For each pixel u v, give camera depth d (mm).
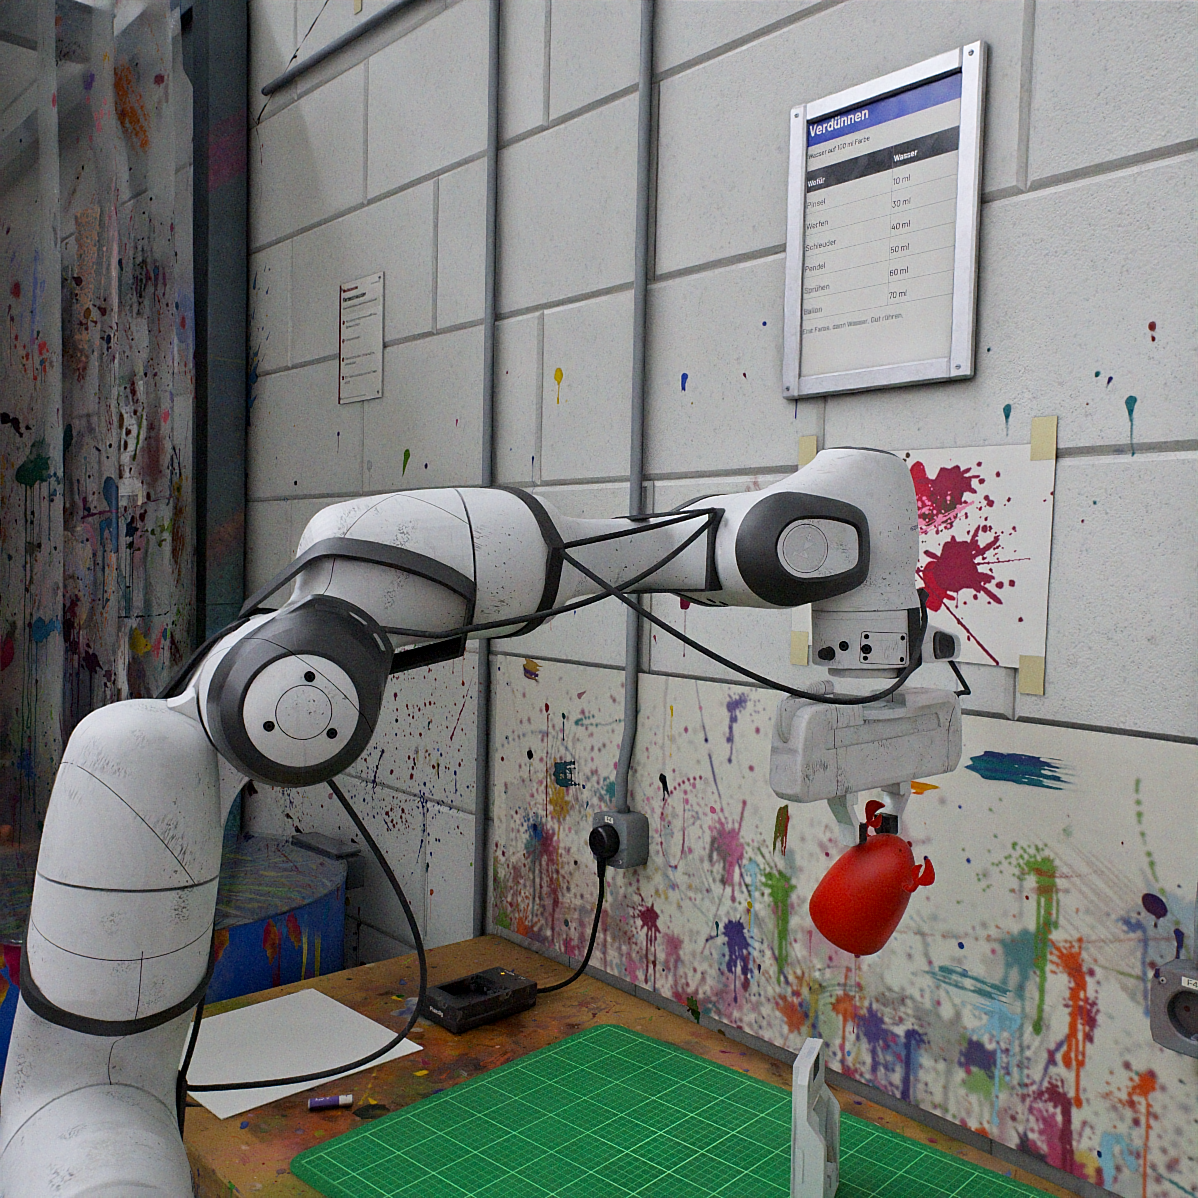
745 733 1341
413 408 1887
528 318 1655
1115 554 1024
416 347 1878
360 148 2009
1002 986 1101
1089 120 1042
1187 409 979
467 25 1766
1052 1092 1065
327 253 2100
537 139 1638
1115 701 1024
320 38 2112
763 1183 1037
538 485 1648
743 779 1343
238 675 686
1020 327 1091
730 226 1363
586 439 1562
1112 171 1031
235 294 2314
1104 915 1027
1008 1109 1098
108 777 710
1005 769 1096
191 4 2345
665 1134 1119
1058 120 1063
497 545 786
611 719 1516
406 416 1903
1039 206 1077
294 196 2195
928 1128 1151
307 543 774
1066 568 1057
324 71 2103
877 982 1206
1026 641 1084
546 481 1630
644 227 1452
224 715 685
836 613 925
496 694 1718
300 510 2186
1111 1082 1025
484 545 782
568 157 1587
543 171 1628
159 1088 781
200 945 747
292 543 2211
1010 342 1098
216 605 2312
